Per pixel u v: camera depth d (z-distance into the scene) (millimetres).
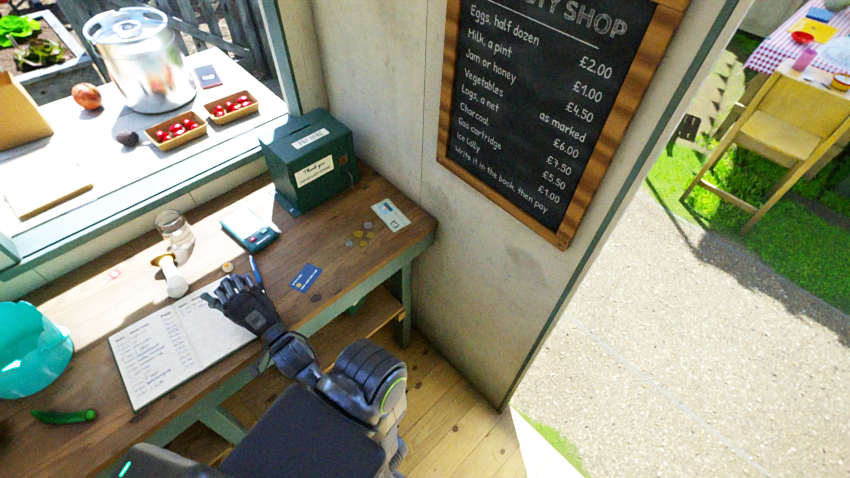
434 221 1296
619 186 753
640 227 2505
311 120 1252
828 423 1828
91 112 1415
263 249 1207
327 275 1159
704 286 2255
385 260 1203
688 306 2171
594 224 844
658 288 2238
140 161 1274
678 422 1810
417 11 889
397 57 1021
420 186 1269
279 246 1216
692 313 2149
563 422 1794
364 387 668
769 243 2456
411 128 1139
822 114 1989
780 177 2787
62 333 985
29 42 2396
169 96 1393
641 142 678
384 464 579
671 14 534
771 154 2540
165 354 992
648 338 2053
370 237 1244
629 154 705
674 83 595
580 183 786
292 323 1066
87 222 1121
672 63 583
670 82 598
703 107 3321
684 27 550
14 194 1149
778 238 2485
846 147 3059
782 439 1780
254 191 1350
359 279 1162
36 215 1129
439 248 1394
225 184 1328
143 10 1363
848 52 2261
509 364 1474
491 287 1280
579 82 686
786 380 1943
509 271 1160
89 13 2361
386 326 2042
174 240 1158
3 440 877
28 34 2618
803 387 1925
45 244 1072
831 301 2223
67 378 961
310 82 1327
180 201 1252
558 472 1670
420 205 1335
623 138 697
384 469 599
